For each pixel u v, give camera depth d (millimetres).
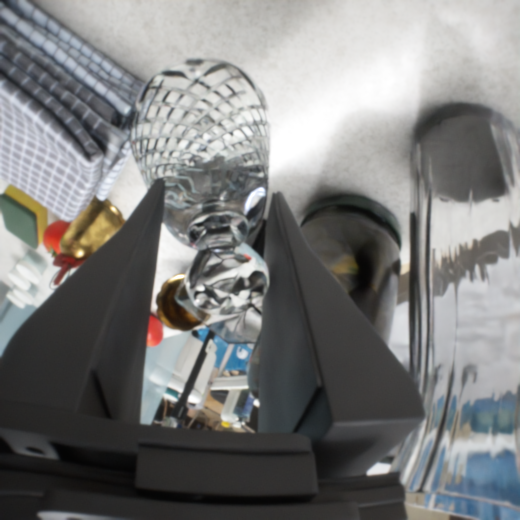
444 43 169
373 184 268
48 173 273
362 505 58
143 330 109
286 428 87
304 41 198
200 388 1602
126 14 208
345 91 217
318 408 71
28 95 203
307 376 76
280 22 191
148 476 51
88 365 63
